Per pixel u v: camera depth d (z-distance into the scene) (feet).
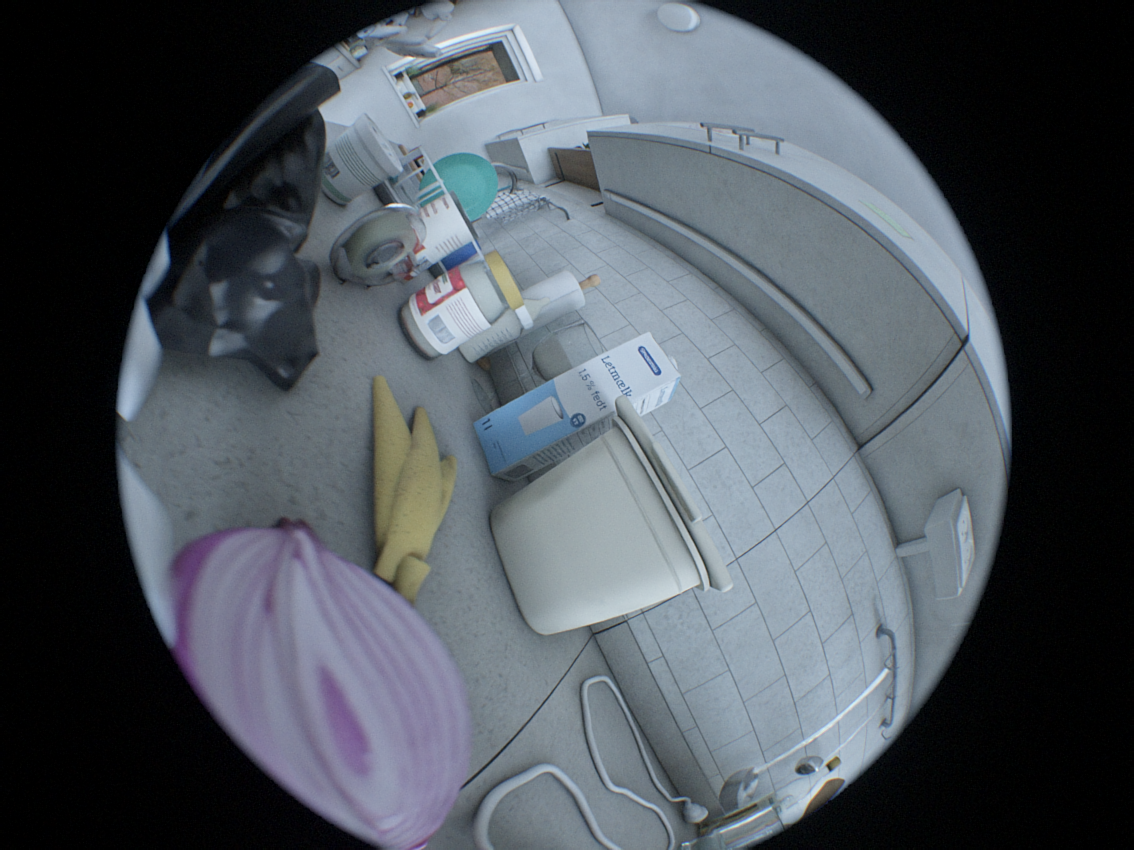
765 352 1.392
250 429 0.185
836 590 0.775
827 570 0.843
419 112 2.975
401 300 0.830
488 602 0.537
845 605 0.713
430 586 0.402
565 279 1.521
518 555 0.682
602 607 0.581
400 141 3.480
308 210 0.212
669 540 0.577
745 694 0.724
